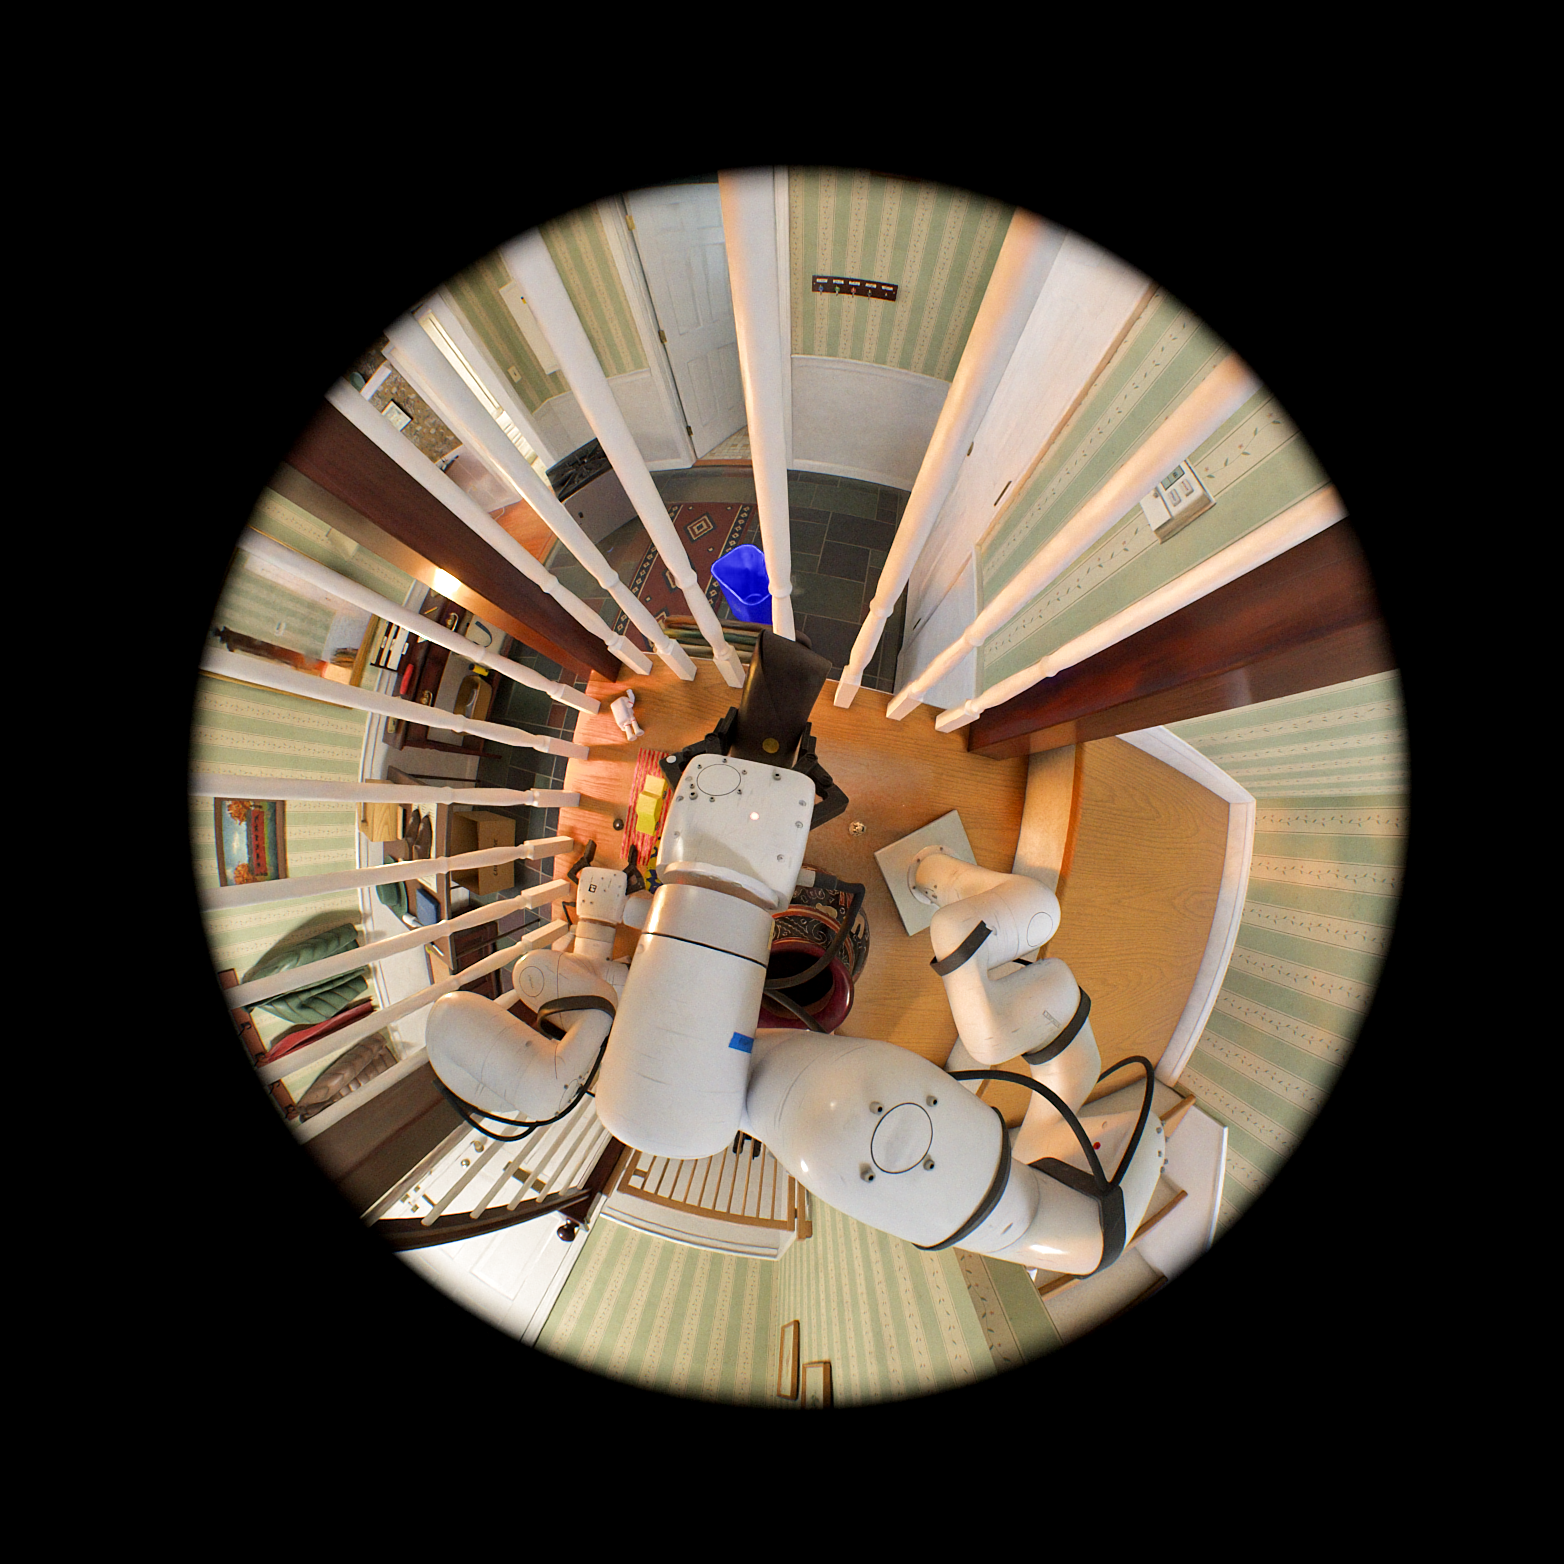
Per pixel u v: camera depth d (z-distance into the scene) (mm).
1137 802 422
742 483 1661
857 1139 66
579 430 1150
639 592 1609
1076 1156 102
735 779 214
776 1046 137
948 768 615
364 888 685
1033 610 478
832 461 1555
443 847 830
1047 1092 113
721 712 619
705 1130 82
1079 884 415
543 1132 372
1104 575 282
